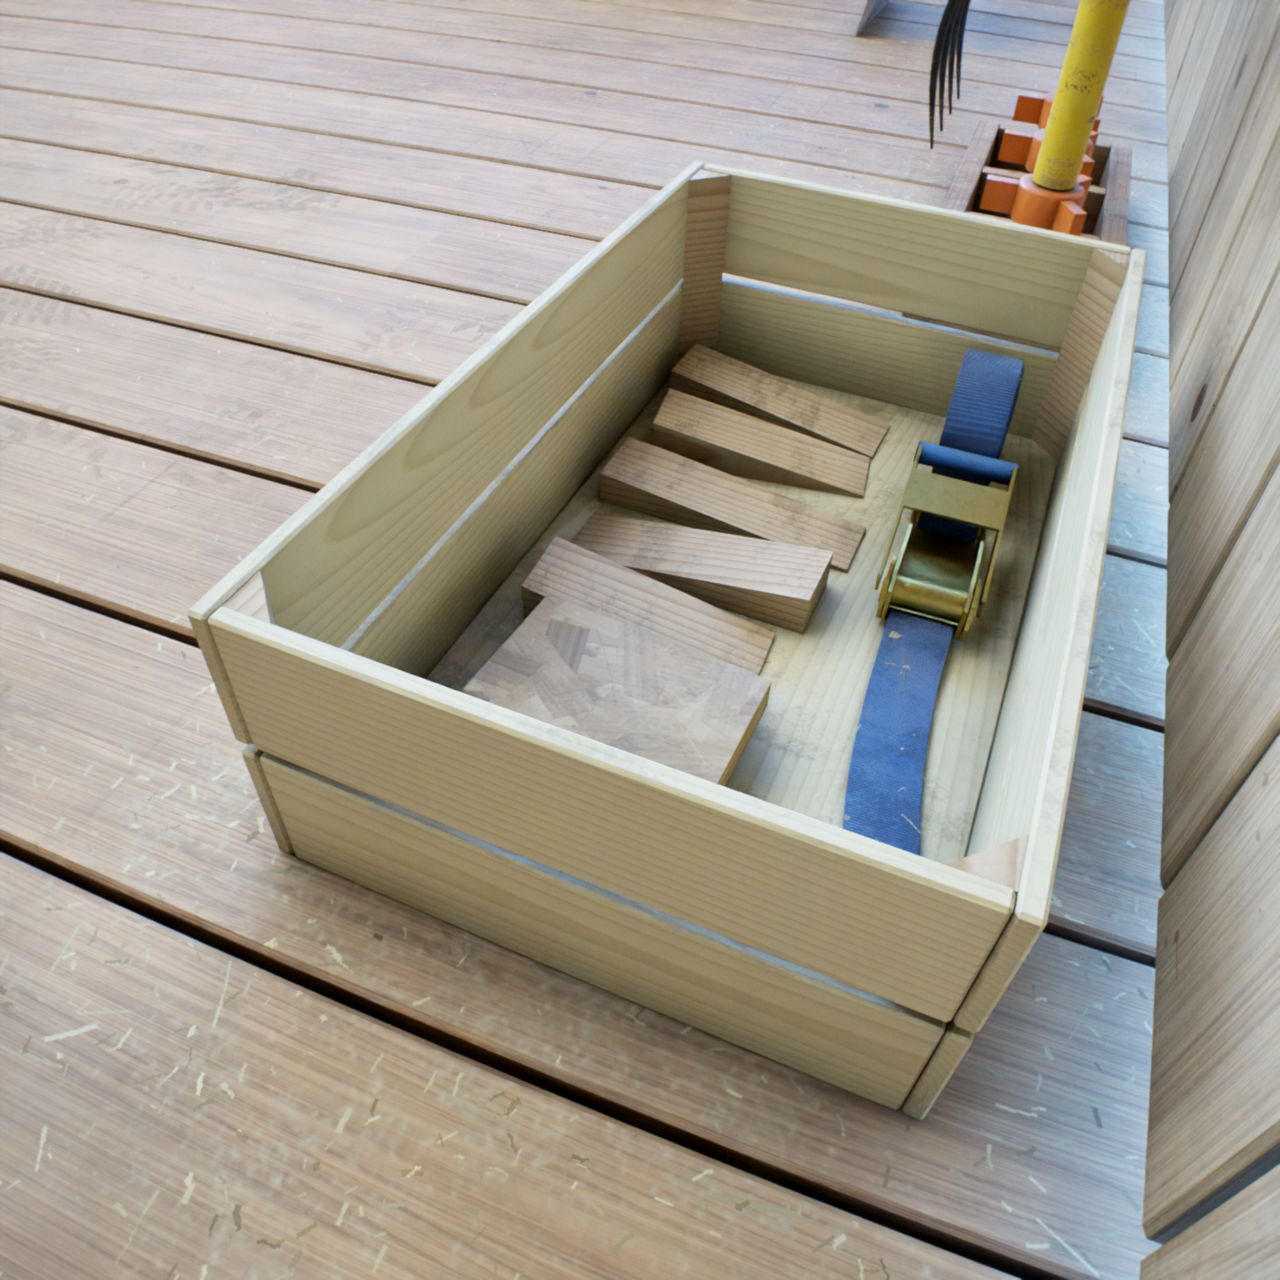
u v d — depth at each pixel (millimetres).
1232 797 378
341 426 708
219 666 372
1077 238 614
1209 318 643
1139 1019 415
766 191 670
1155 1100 352
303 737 380
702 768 446
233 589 365
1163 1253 304
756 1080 394
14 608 569
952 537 617
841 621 568
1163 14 1736
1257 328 517
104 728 509
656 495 618
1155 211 1051
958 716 520
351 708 352
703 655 495
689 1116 383
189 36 1429
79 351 775
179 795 481
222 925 433
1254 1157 272
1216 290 645
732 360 729
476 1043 403
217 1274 338
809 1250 350
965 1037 334
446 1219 354
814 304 709
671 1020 410
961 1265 347
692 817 311
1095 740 523
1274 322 488
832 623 567
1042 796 309
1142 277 579
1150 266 947
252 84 1264
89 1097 378
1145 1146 378
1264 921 309
